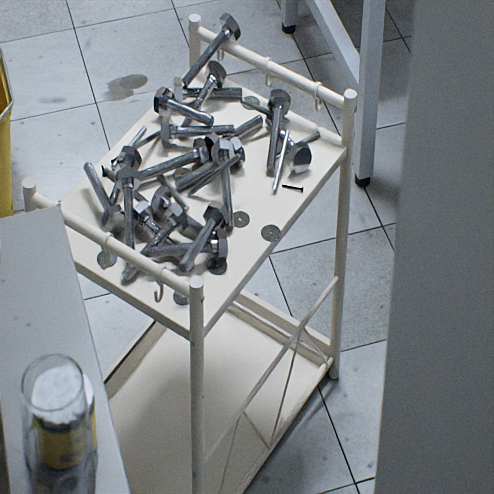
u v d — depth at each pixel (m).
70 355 1.688
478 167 0.961
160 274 2.284
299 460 2.808
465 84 0.962
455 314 1.042
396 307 1.169
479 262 0.984
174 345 2.982
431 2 0.999
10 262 1.795
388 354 1.207
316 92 2.620
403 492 1.223
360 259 3.202
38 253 1.807
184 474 2.750
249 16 3.846
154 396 2.885
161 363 2.947
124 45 3.750
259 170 2.583
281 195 2.536
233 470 2.758
